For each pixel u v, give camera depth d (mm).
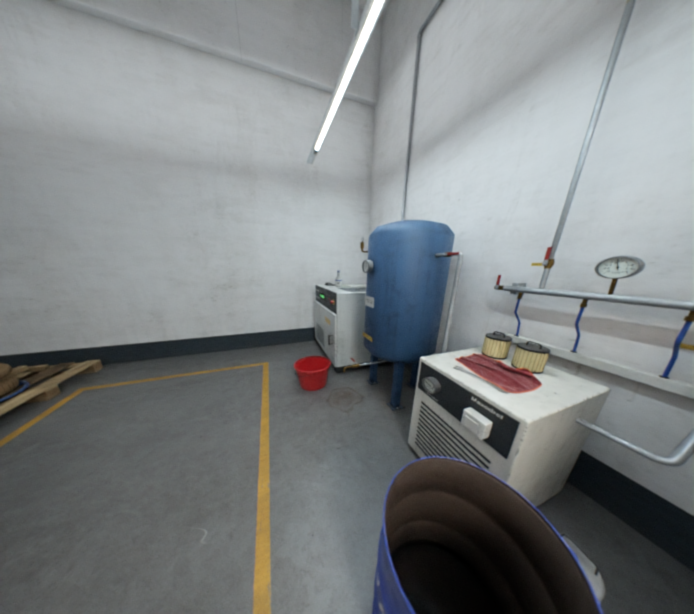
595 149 845
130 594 657
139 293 2076
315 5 1866
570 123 905
